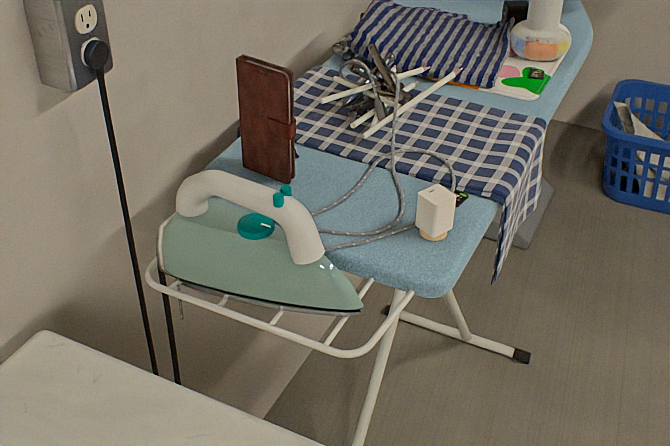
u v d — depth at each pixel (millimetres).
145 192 1215
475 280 2273
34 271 1042
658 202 2500
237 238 909
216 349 1572
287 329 1872
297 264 897
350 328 2122
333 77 1286
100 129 1082
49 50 922
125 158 1148
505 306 2190
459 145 1162
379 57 1224
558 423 1880
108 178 1126
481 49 1366
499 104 1262
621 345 2077
